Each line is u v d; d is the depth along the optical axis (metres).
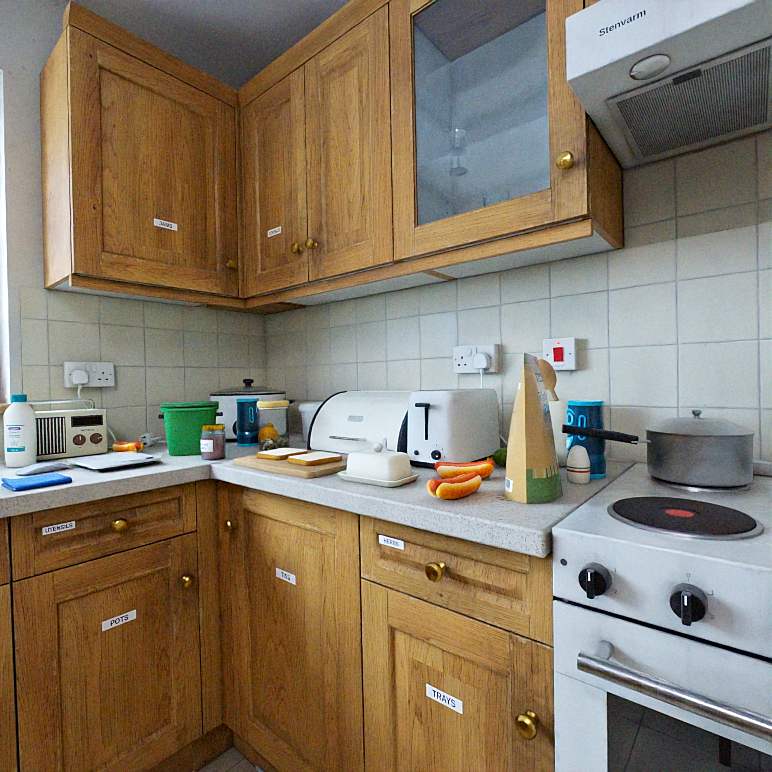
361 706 0.913
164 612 1.155
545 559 0.661
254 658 1.169
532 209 0.947
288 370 1.987
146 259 1.389
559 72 0.904
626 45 0.711
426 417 1.075
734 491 0.796
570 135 0.893
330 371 1.812
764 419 0.948
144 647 1.110
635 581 0.561
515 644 0.694
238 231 1.637
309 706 1.023
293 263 1.463
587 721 0.596
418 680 0.819
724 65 0.727
